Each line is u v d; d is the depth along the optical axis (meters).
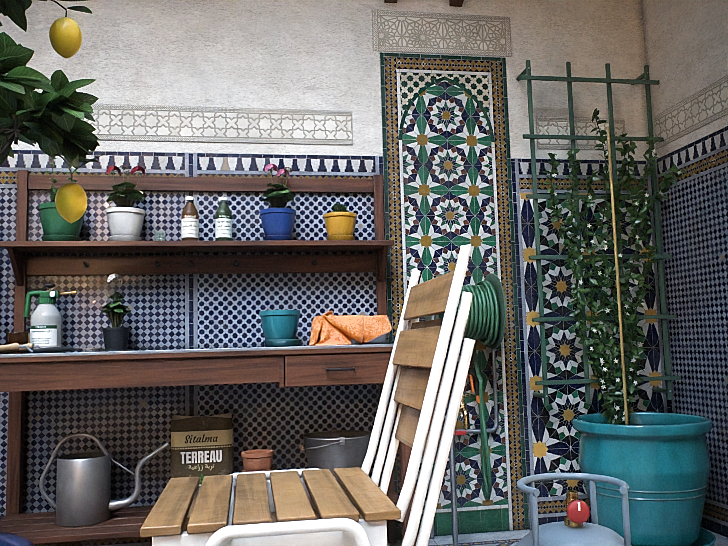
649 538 2.674
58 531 2.469
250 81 3.164
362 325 2.799
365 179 3.181
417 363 1.215
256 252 3.085
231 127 3.125
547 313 3.277
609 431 2.715
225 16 3.177
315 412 3.054
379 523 1.044
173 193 3.053
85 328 2.935
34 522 2.612
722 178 2.944
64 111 1.248
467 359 1.103
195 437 2.786
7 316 2.890
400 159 3.238
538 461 3.195
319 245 2.938
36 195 2.959
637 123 3.462
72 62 3.044
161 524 0.997
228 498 1.160
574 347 3.281
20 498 2.787
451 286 1.119
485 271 3.249
